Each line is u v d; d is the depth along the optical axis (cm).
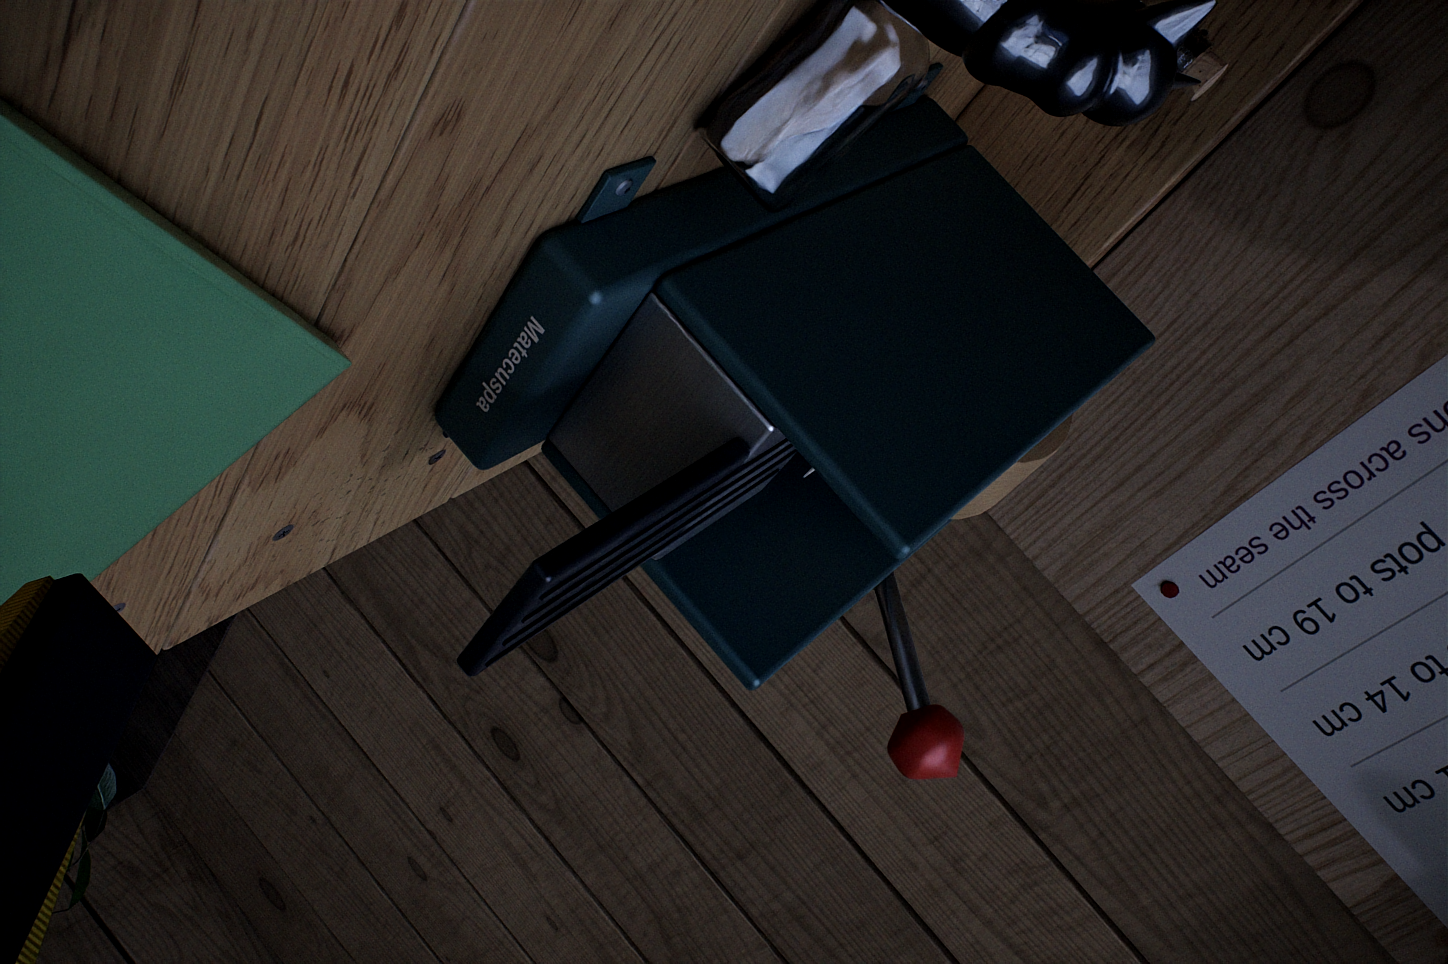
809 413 44.5
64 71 23.0
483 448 48.3
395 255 37.3
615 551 40.9
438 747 125.9
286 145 29.4
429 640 120.4
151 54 24.2
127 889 159.1
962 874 94.5
